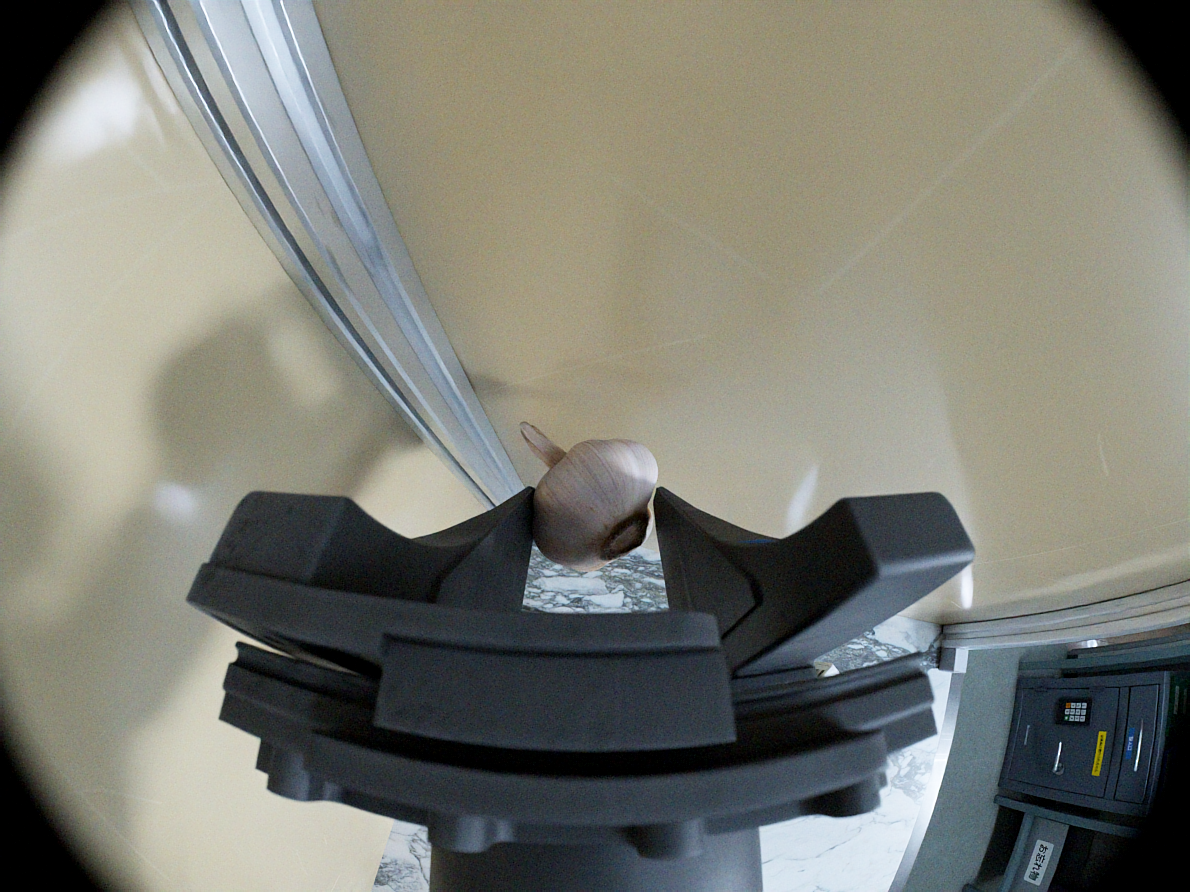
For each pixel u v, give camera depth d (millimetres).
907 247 59
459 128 69
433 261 115
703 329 107
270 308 92
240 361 87
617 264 96
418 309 129
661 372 132
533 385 170
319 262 84
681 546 109
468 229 98
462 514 290
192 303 65
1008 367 67
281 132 51
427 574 58
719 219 74
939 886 485
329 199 75
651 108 56
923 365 83
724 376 122
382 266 107
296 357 109
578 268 101
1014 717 730
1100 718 382
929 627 340
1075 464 75
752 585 61
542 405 184
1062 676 756
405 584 50
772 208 67
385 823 239
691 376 128
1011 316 56
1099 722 379
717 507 227
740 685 66
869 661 331
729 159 61
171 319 60
